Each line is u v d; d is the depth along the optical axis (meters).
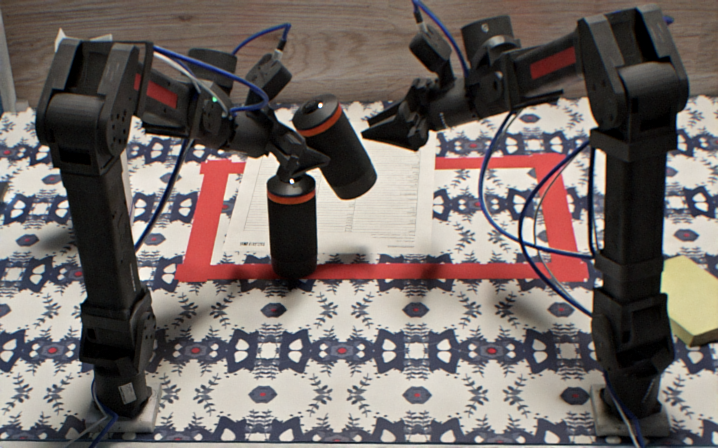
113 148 1.435
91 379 1.751
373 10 2.236
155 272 1.945
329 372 1.732
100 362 1.629
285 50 2.292
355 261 1.936
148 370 1.759
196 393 1.714
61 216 2.089
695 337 1.718
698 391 1.656
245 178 2.147
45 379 1.758
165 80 1.559
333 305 1.851
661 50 1.418
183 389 1.723
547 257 1.913
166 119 1.590
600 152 2.144
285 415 1.668
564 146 2.167
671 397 1.650
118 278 1.551
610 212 1.494
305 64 2.304
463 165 2.138
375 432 1.632
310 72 2.313
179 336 1.816
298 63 2.304
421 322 1.807
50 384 1.748
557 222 1.985
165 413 1.686
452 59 2.276
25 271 1.969
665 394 1.655
